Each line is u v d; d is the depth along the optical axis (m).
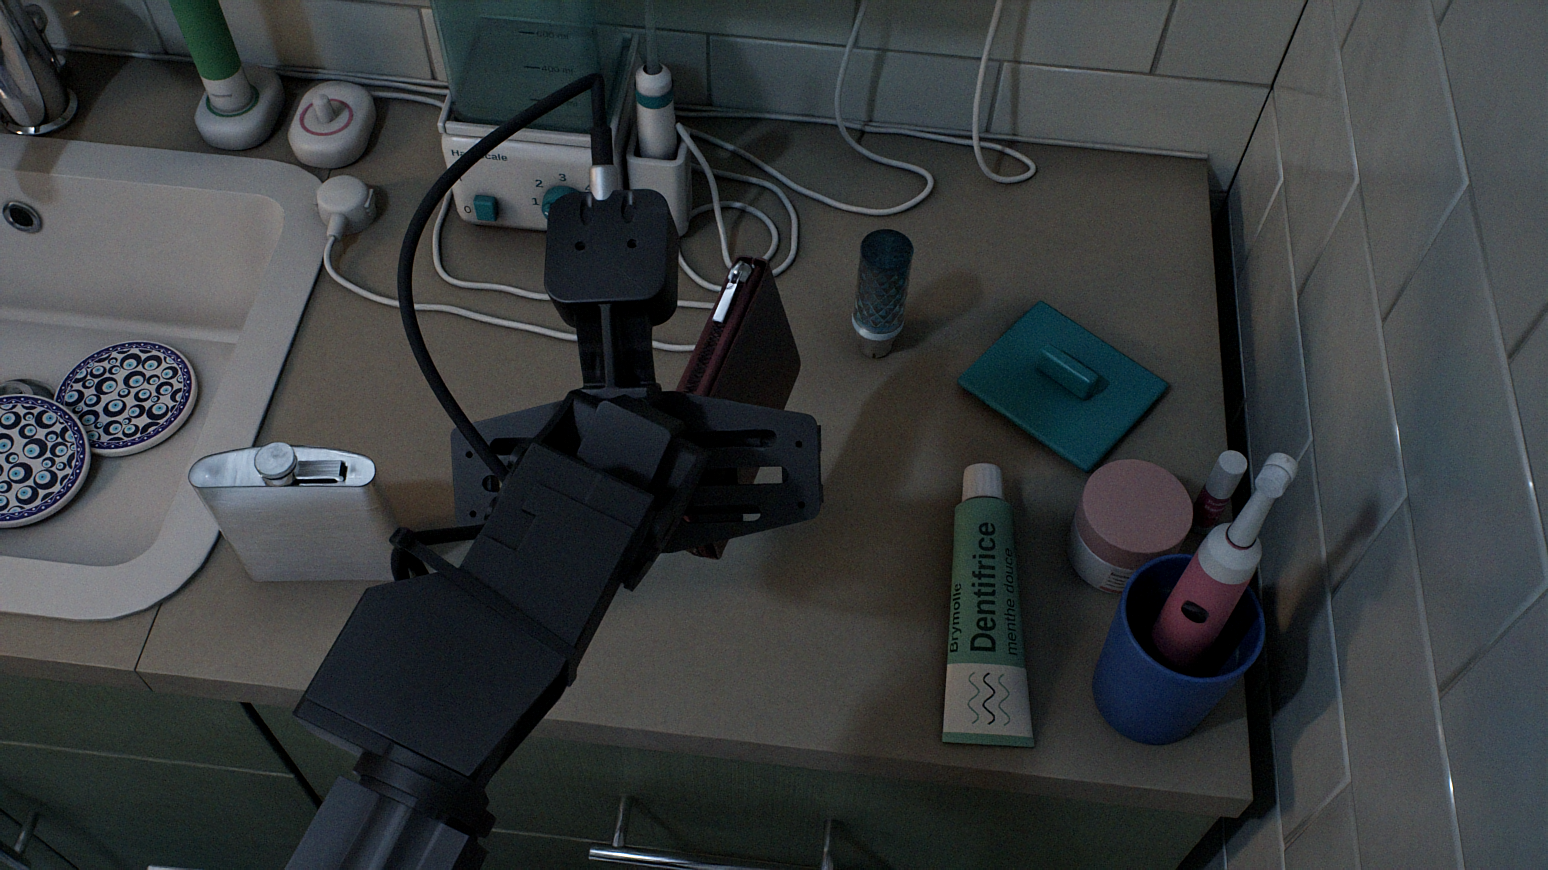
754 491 0.570
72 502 0.987
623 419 0.503
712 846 0.946
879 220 0.978
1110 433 0.872
